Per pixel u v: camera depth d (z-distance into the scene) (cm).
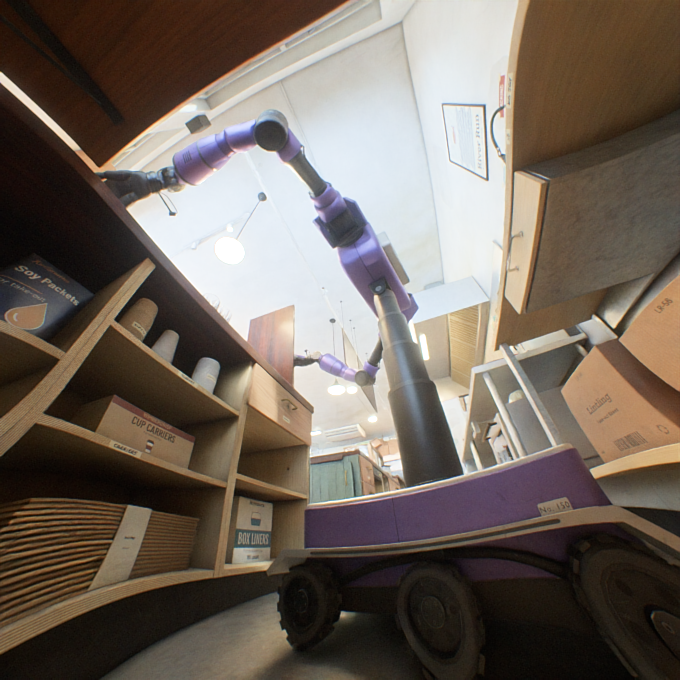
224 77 44.3
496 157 143.3
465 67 130.8
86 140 48.2
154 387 73.5
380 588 40.4
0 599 30.4
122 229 61.2
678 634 22.1
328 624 36.4
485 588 33.1
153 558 47.0
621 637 22.8
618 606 24.0
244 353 104.6
